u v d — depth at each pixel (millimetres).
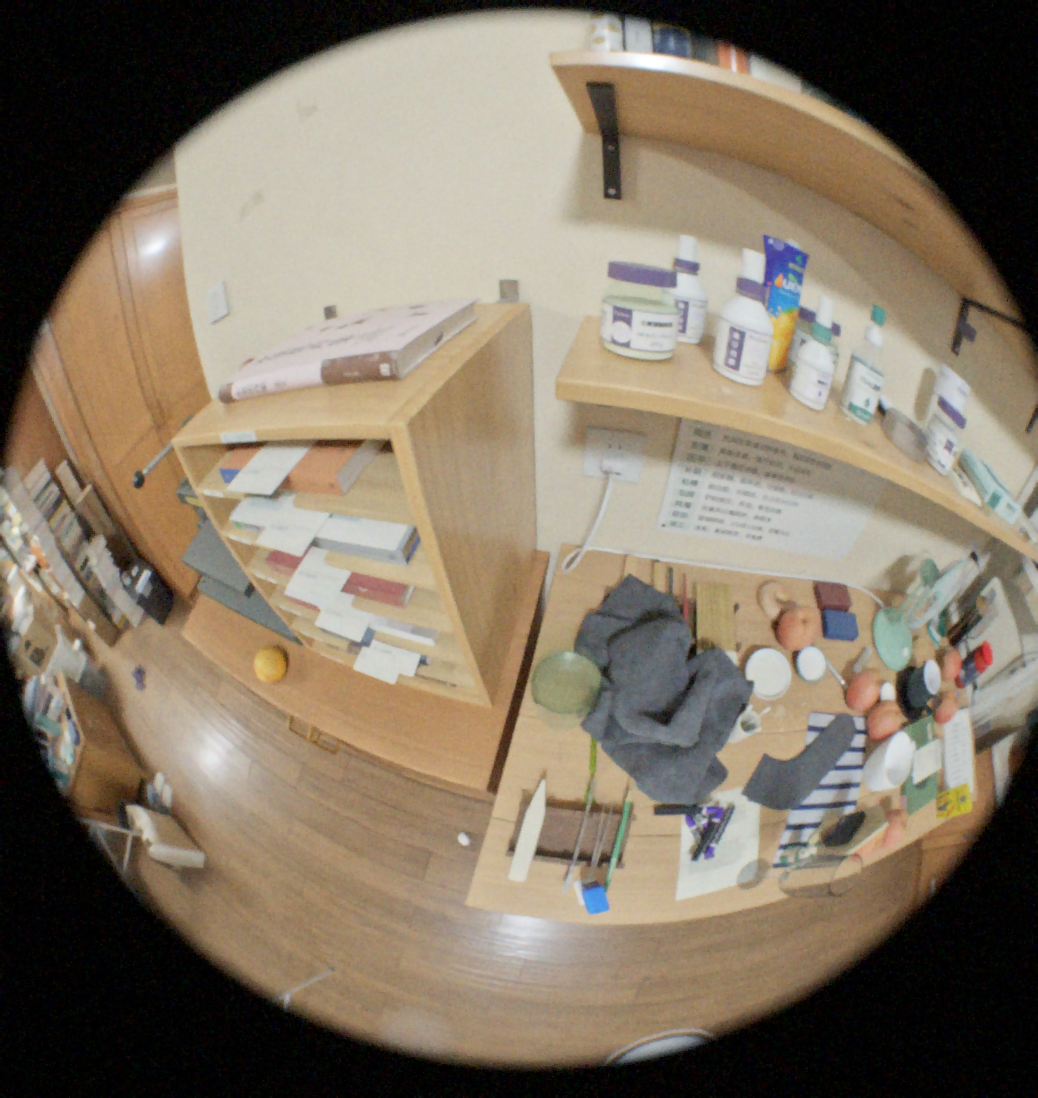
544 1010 299
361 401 221
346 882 679
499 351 326
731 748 432
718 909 238
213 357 510
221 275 354
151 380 842
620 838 340
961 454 240
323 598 358
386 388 231
